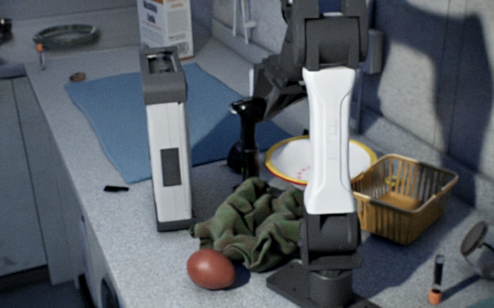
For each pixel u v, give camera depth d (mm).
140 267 1025
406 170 1293
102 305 1582
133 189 1260
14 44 2243
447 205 1165
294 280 964
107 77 1868
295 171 1293
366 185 1130
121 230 1126
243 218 1063
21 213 2292
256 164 1209
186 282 986
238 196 1107
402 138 1316
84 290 2366
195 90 1747
